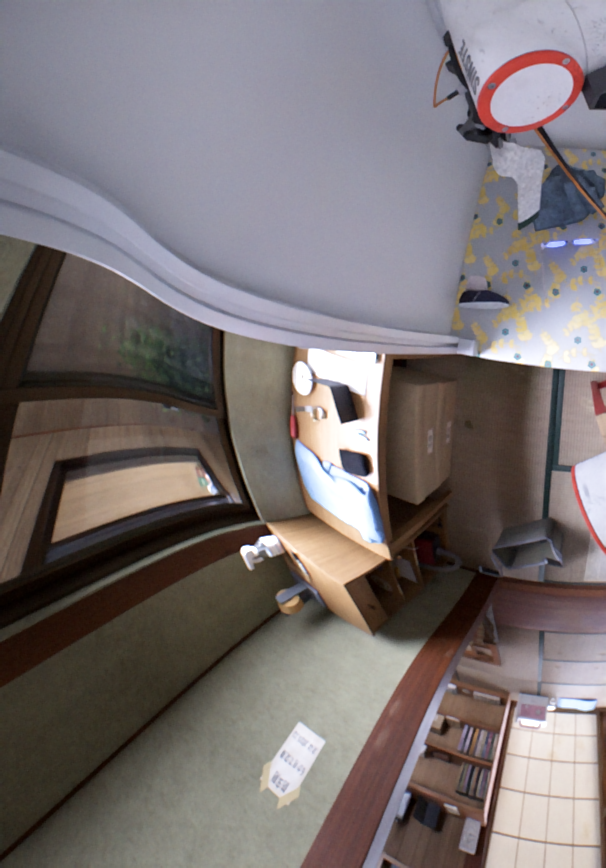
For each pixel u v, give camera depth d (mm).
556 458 1181
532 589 770
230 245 152
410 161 467
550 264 723
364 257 365
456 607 403
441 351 530
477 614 387
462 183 690
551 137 828
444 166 592
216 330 394
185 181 88
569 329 658
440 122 552
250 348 520
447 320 639
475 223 772
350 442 612
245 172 167
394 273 440
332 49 251
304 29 198
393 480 794
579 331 656
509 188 813
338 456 581
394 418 916
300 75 215
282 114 204
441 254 607
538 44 164
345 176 318
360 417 653
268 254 202
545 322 665
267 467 358
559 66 178
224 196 143
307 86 229
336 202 306
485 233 759
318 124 259
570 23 176
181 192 84
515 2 177
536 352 637
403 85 412
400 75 399
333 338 258
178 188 79
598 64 201
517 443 1212
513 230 762
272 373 593
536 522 1000
